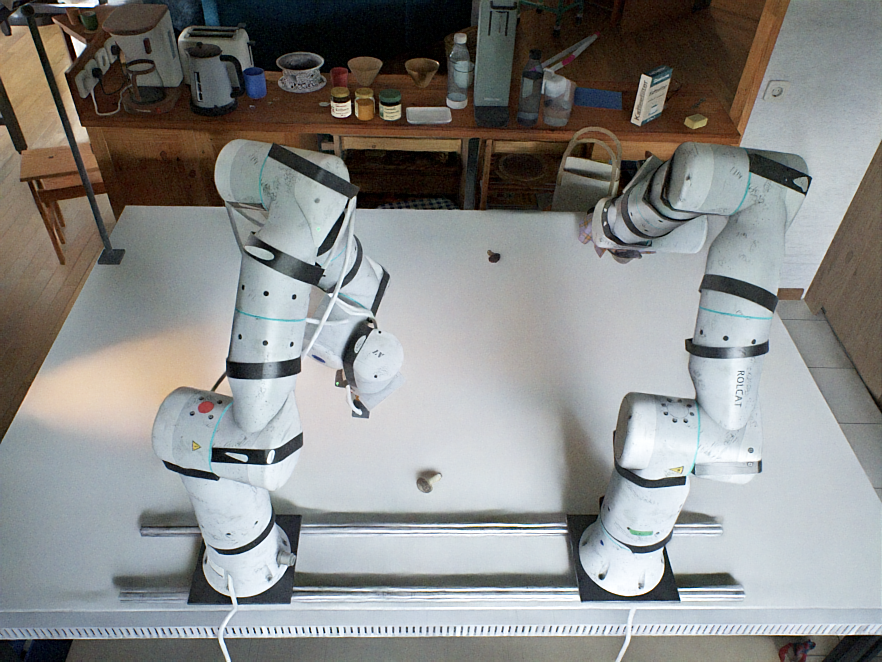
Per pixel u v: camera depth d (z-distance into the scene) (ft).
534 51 8.520
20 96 15.269
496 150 9.525
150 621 4.275
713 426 3.562
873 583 4.574
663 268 6.884
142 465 5.070
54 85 5.606
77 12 13.647
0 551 4.566
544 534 4.732
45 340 9.994
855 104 8.998
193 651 6.209
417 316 6.288
